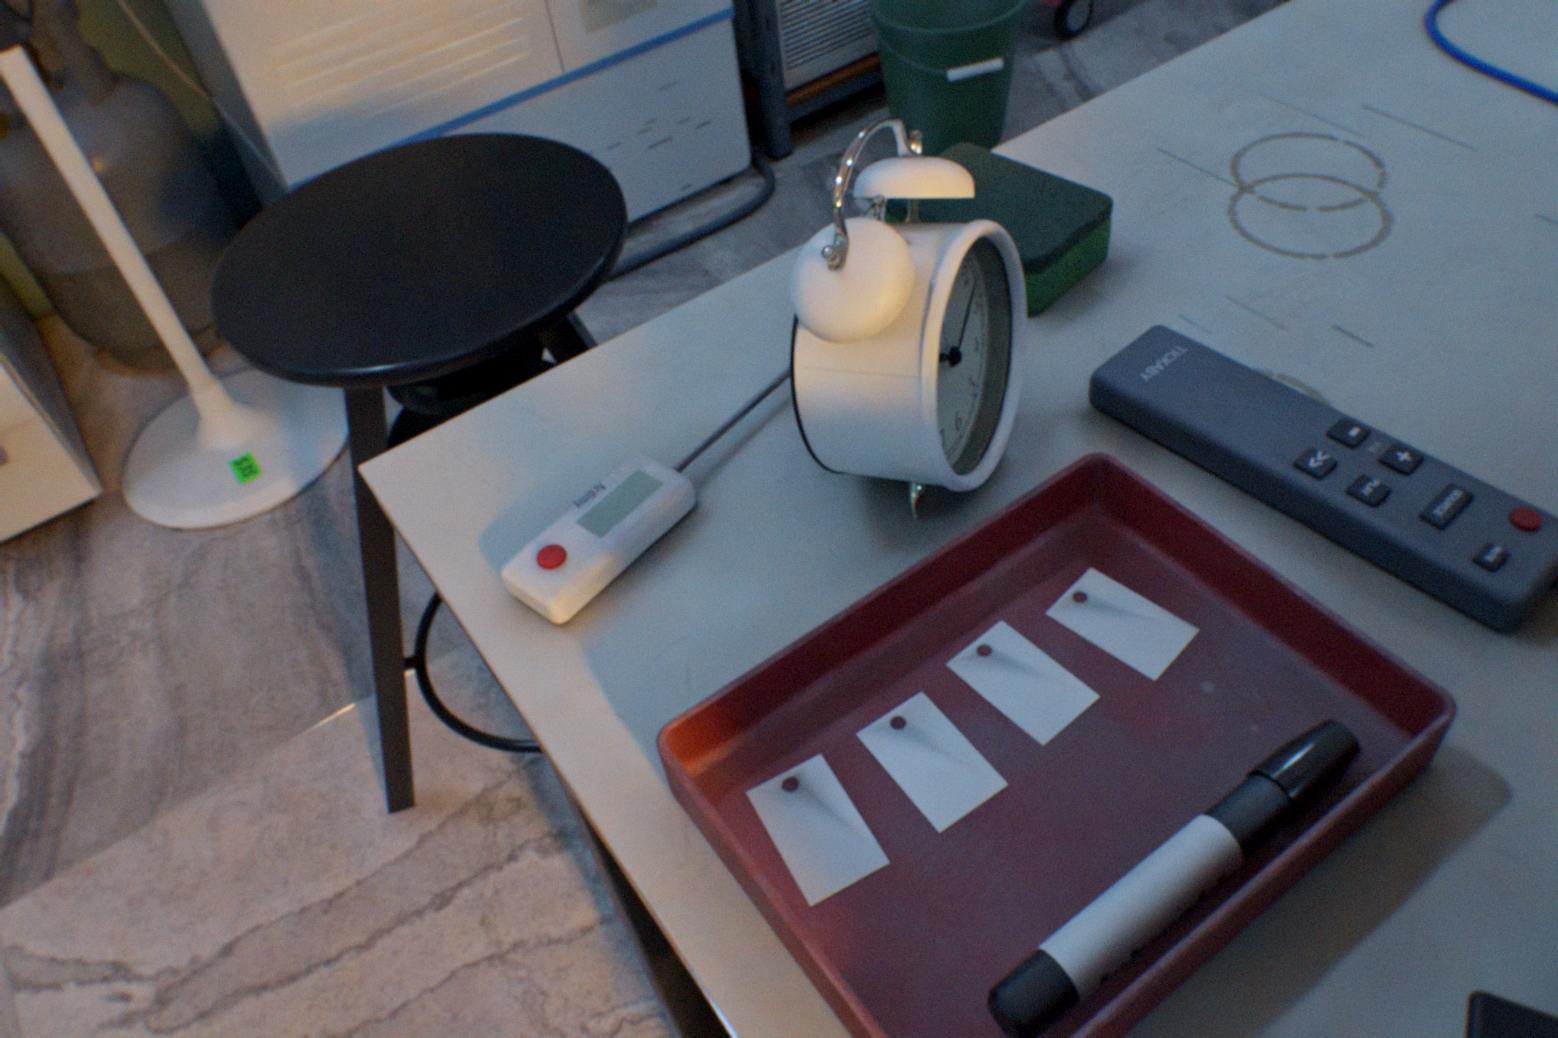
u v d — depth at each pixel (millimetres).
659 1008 1101
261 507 1616
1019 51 2324
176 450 1682
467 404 842
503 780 1290
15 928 1229
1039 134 653
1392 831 356
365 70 1595
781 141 2111
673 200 2016
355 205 879
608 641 438
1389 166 597
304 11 1510
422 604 1480
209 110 1994
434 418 972
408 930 1181
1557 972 323
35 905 1245
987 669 406
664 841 379
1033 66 2276
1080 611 419
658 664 428
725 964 349
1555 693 382
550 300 768
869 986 336
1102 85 2198
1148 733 383
